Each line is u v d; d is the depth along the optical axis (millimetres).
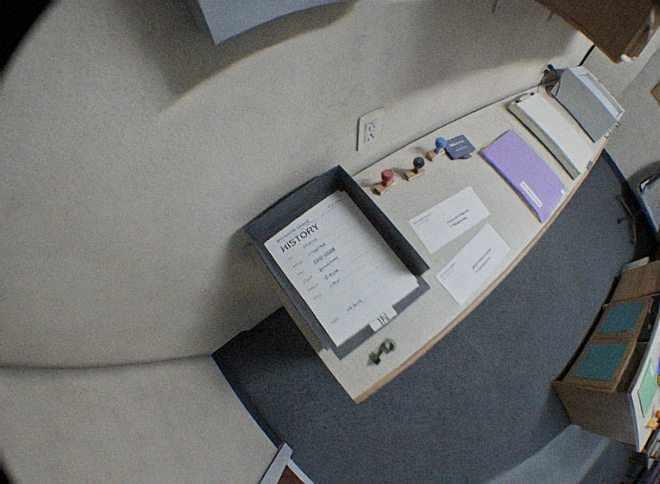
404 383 1355
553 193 689
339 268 549
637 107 1009
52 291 213
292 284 542
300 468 1218
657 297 828
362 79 383
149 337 615
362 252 558
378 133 572
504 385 1347
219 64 210
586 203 1675
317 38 255
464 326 1430
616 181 1791
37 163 94
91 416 337
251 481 769
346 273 547
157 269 438
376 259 555
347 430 1287
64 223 183
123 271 356
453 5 275
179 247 444
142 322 529
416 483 1201
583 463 1144
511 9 308
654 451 687
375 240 565
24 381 152
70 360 339
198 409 847
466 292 623
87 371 416
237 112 296
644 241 1638
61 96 76
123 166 220
